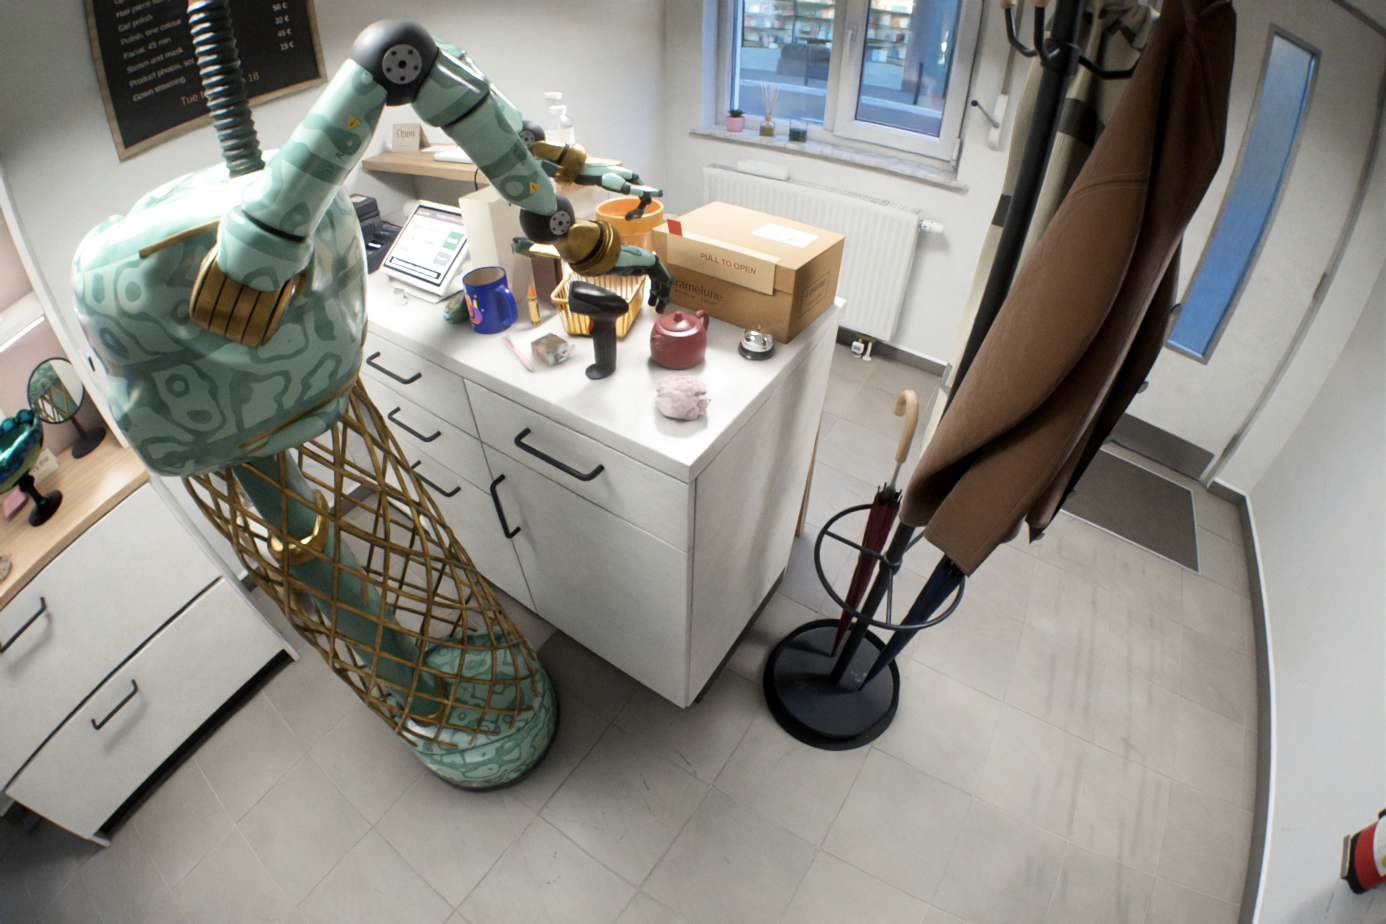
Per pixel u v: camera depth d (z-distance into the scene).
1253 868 0.875
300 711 1.347
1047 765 1.248
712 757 1.323
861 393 2.415
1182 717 1.284
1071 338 0.481
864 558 1.219
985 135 1.801
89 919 0.747
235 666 1.248
